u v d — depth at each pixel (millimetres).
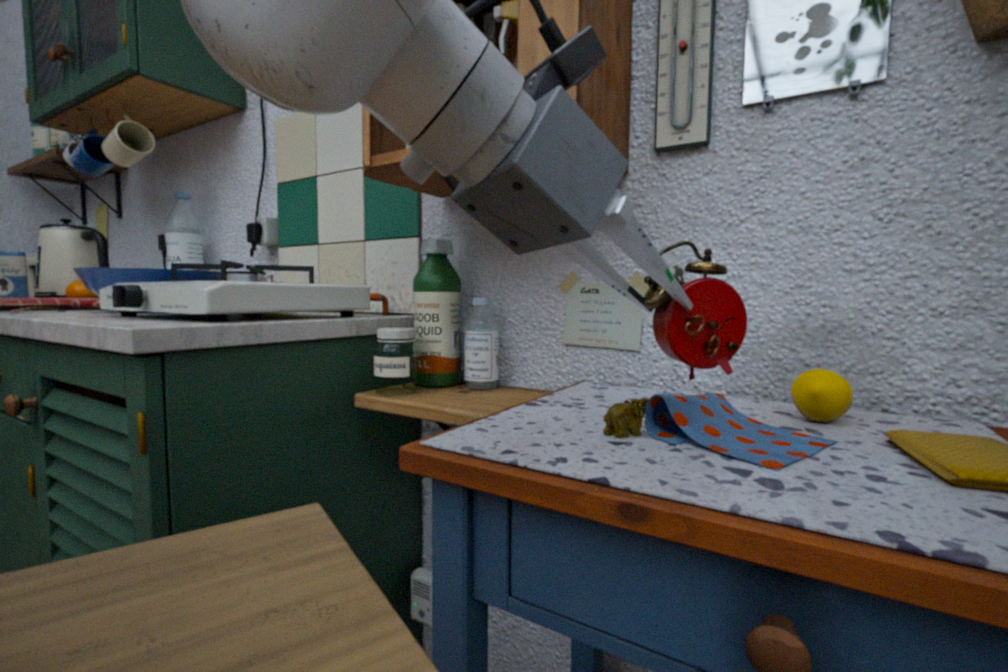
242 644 201
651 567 344
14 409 727
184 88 1090
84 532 696
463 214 884
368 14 176
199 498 612
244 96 1204
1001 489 329
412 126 267
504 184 285
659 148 683
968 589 234
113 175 1636
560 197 280
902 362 567
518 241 341
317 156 1069
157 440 571
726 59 644
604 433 460
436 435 466
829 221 595
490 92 260
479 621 448
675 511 306
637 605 351
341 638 205
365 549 853
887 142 561
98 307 1090
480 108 260
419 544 975
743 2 630
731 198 652
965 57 524
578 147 287
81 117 1274
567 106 283
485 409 670
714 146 658
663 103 675
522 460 388
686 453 409
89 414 658
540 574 393
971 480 332
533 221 307
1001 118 511
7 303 988
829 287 600
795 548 272
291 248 1138
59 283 1272
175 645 200
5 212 1677
